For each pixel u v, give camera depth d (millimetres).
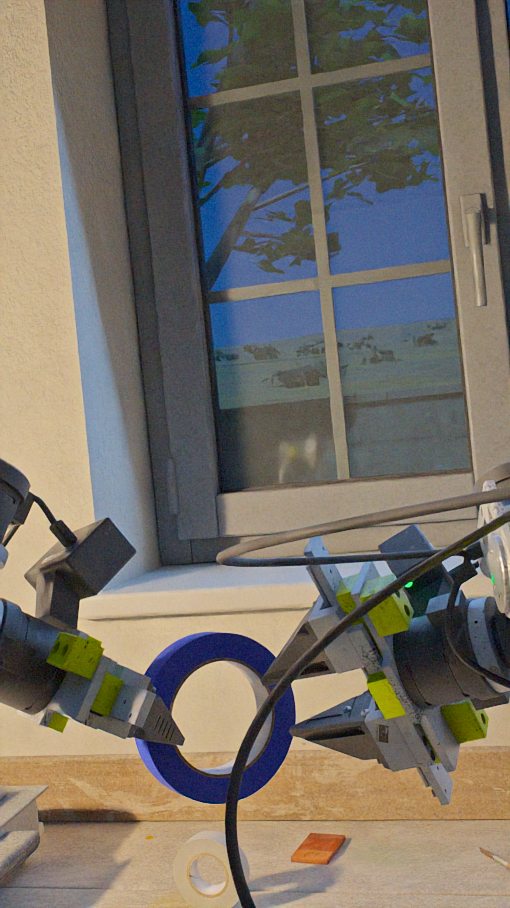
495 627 606
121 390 1401
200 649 695
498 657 596
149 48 1447
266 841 1128
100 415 1316
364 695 682
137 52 1451
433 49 1353
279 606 1184
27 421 1282
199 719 1237
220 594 1200
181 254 1443
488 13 1354
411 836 1102
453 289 1387
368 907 948
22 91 1273
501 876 985
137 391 1466
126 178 1483
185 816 1209
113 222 1435
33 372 1278
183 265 1442
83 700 588
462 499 349
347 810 1162
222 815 1198
